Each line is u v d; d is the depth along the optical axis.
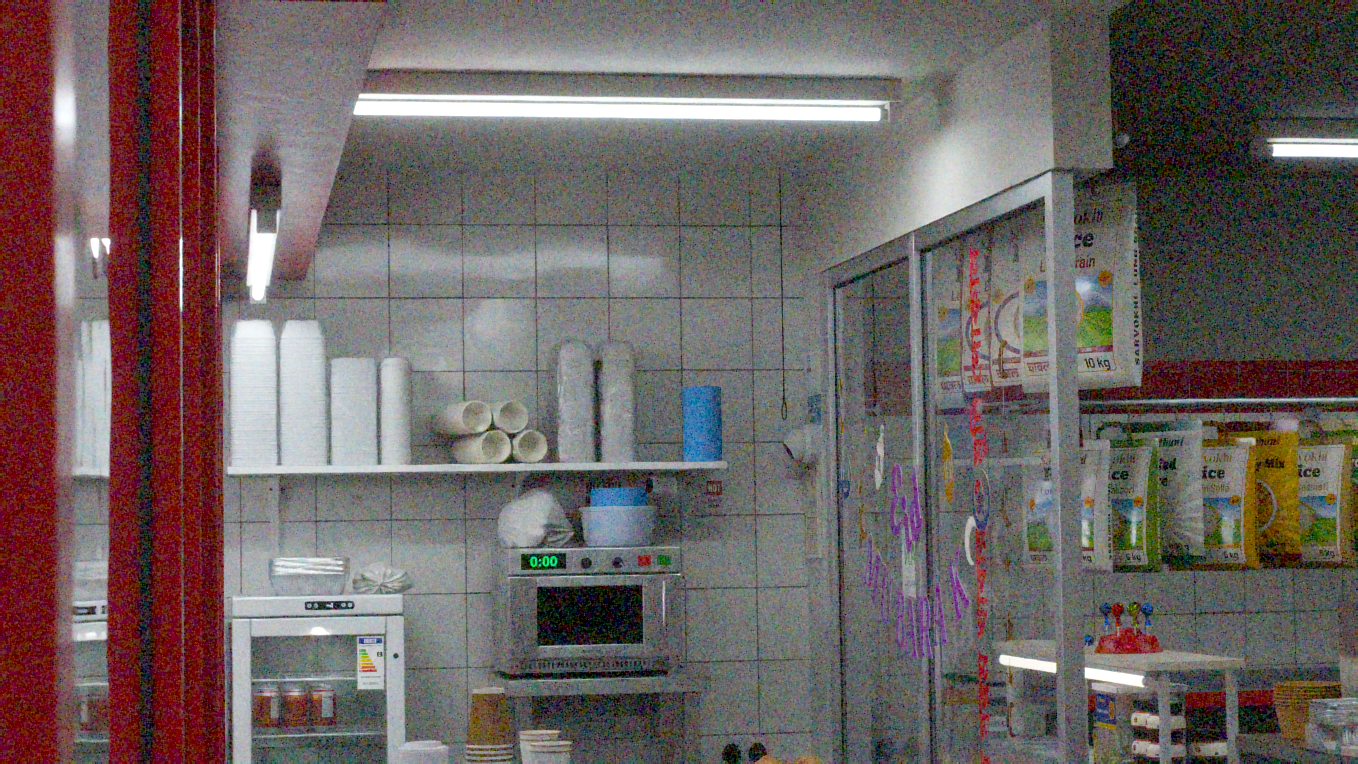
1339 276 7.406
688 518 7.031
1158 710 5.046
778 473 7.085
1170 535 6.731
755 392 7.087
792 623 7.065
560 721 6.925
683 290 7.070
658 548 6.526
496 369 6.968
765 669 7.045
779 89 5.625
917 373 5.989
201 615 3.178
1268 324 7.359
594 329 7.021
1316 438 6.845
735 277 7.098
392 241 6.940
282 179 4.957
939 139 5.752
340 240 6.916
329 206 6.917
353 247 6.921
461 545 6.922
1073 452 4.970
